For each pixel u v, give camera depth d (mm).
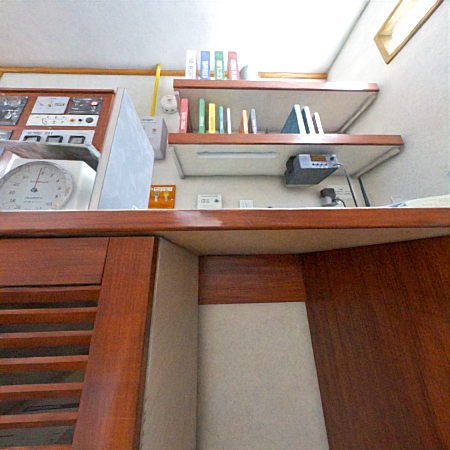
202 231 186
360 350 404
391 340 332
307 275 631
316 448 523
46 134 731
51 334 154
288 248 437
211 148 622
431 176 558
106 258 177
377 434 364
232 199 782
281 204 782
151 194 762
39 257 174
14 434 289
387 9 692
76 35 862
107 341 153
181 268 321
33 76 992
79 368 154
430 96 558
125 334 155
